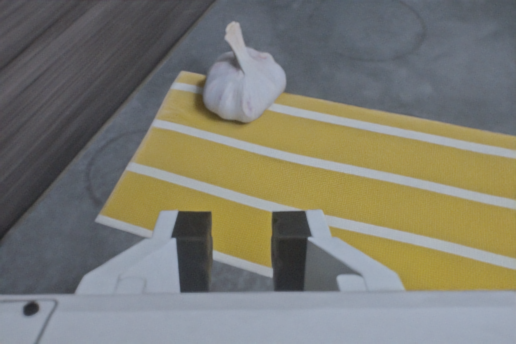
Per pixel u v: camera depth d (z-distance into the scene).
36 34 0.244
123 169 0.306
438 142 0.313
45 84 0.263
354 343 0.066
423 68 0.365
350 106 0.338
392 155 0.307
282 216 0.119
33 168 0.277
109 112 0.330
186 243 0.110
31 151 0.271
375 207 0.281
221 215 0.279
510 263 0.256
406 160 0.304
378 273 0.094
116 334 0.067
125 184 0.294
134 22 0.322
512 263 0.256
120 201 0.287
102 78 0.310
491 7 0.416
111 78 0.319
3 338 0.066
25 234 0.276
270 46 0.385
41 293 0.253
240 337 0.067
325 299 0.076
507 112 0.333
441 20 0.405
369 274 0.094
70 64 0.276
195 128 0.325
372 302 0.075
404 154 0.307
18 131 0.256
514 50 0.377
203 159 0.307
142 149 0.312
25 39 0.239
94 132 0.322
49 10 0.247
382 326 0.069
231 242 0.269
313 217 0.119
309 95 0.348
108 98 0.324
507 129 0.323
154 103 0.345
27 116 0.258
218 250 0.266
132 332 0.068
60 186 0.298
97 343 0.065
